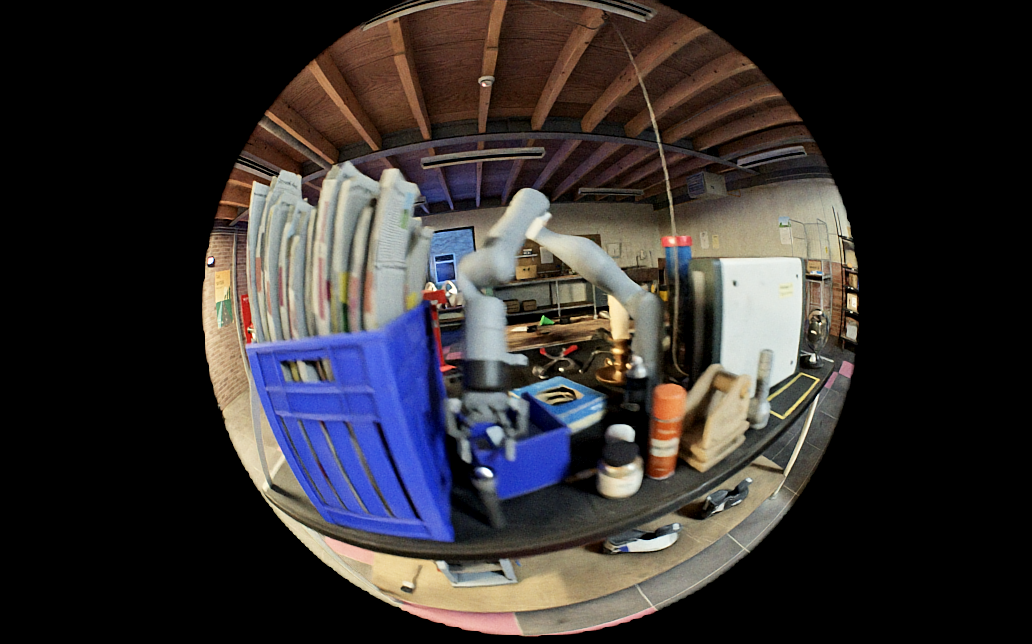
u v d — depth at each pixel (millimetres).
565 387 962
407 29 955
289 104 1063
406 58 1183
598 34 1319
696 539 675
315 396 317
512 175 4758
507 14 1064
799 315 669
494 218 7048
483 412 455
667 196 7094
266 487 297
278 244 323
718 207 5250
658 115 2407
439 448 557
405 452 340
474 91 2167
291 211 340
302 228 326
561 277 6779
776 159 2328
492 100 2401
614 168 4822
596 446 666
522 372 1266
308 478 324
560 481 550
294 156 2107
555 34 1359
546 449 529
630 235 7712
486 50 1315
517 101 2482
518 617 514
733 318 626
